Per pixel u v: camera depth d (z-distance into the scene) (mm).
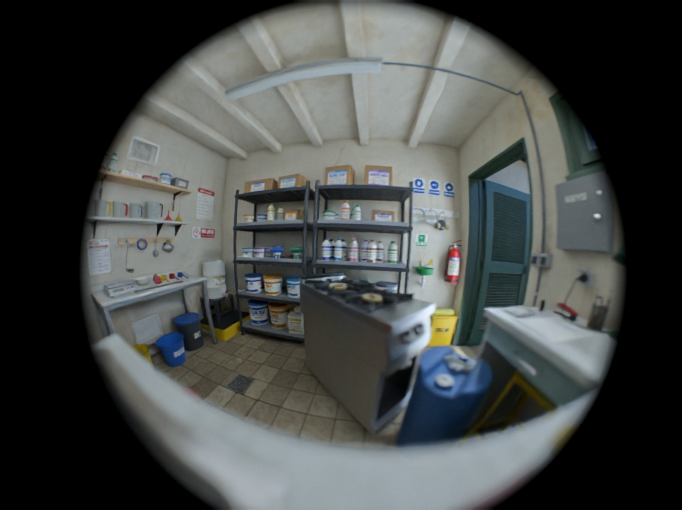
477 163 1348
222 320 1881
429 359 685
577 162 363
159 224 1120
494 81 606
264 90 921
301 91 1007
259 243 2119
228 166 2007
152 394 137
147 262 1060
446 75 666
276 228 1695
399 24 398
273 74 694
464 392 465
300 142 1867
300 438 753
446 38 391
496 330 594
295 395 1109
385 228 1524
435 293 1985
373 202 1909
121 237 748
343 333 880
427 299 2005
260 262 1694
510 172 1628
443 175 1769
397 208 1892
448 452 132
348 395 892
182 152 1211
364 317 745
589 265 387
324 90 1019
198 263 1782
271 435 156
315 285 1100
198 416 145
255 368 1336
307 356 1316
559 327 379
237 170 2004
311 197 1833
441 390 537
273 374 1306
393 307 818
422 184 1814
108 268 638
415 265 1964
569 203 438
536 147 598
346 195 1746
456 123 1242
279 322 1880
